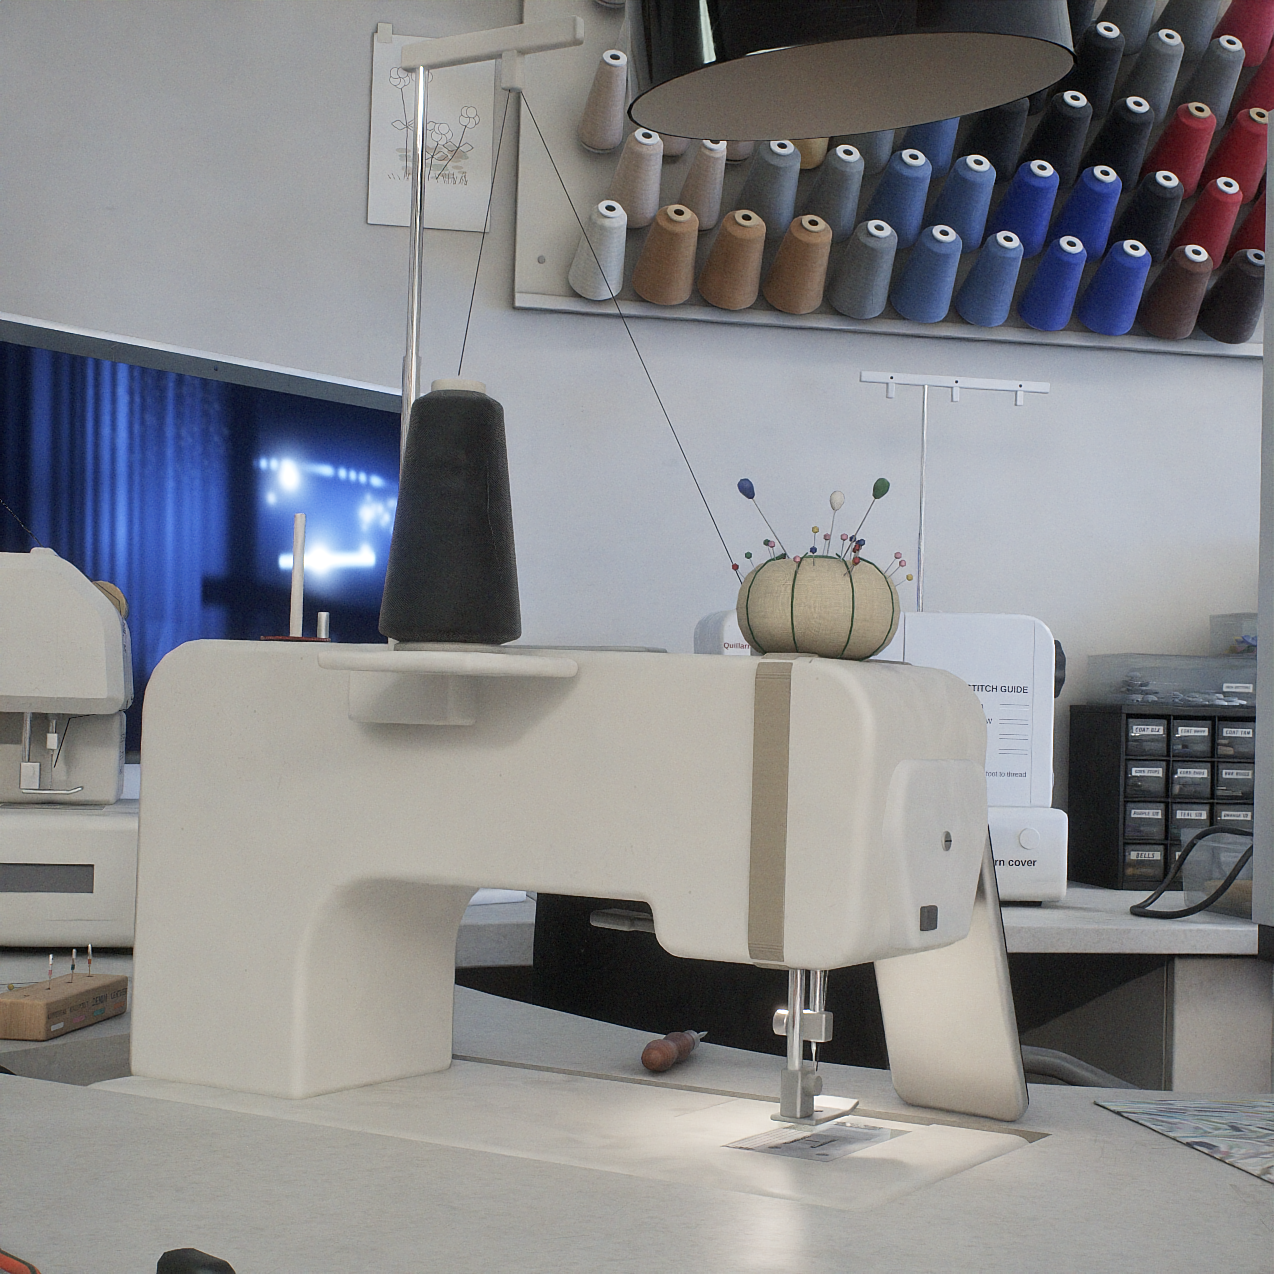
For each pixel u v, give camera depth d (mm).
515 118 2514
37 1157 866
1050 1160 920
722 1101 1037
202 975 1038
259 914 1022
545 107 2507
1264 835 1935
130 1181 828
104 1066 1178
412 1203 805
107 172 2420
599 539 2519
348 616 2262
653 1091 1059
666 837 907
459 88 2500
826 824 868
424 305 2486
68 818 1541
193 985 1041
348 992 1036
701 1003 1559
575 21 927
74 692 1602
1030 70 908
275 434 2193
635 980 1505
